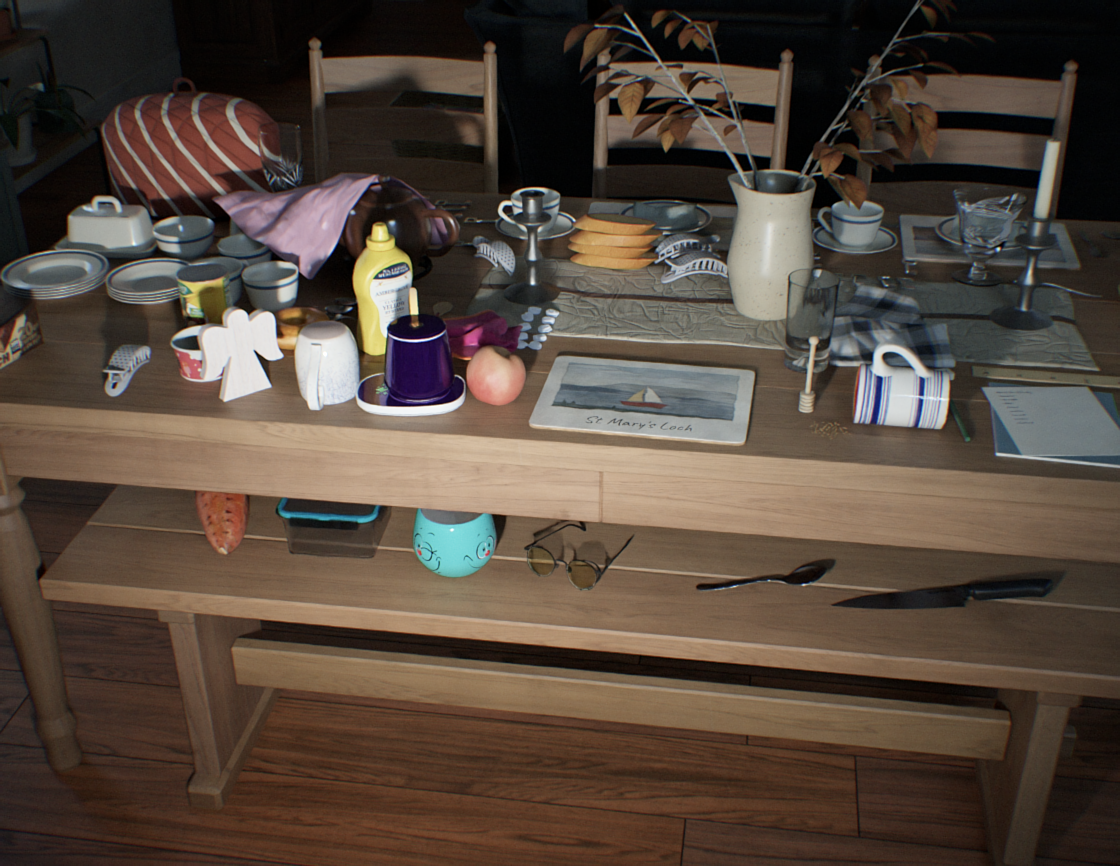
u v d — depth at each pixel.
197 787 2.241
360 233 2.174
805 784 2.302
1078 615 1.954
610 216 2.280
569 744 2.393
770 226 2.026
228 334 1.853
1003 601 1.990
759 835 2.203
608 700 2.181
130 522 2.190
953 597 1.977
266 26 6.073
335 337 1.847
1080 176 3.969
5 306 2.184
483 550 2.006
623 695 2.171
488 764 2.351
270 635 2.671
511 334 2.038
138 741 2.410
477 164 2.890
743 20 3.871
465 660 2.218
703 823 2.227
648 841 2.194
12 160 4.212
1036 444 1.760
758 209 2.021
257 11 6.046
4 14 4.361
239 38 6.123
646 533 2.148
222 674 2.231
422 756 2.370
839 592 2.007
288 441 1.851
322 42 6.901
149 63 5.956
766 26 3.811
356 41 6.913
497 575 2.053
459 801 2.275
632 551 2.105
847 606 1.973
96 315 2.150
